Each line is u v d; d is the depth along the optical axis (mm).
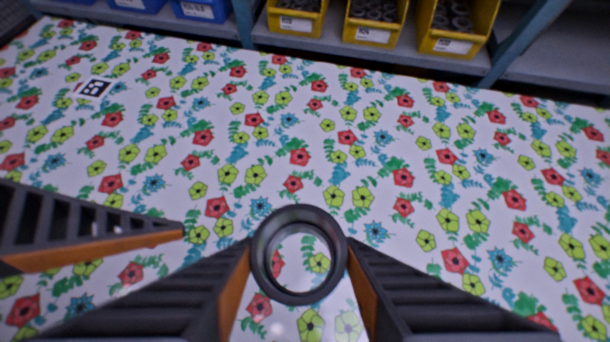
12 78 556
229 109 528
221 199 426
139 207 415
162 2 740
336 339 332
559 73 645
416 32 715
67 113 511
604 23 769
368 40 667
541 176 466
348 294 359
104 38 635
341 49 684
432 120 528
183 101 536
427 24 627
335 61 1132
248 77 578
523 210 431
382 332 72
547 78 644
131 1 700
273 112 527
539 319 350
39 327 330
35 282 356
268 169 458
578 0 778
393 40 654
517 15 779
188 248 385
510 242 403
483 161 480
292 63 607
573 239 408
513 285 371
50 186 430
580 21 771
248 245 119
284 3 694
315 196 434
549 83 654
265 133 499
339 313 347
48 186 430
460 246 398
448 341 57
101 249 102
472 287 368
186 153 470
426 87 578
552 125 530
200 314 66
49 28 650
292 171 457
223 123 509
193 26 710
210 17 696
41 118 502
